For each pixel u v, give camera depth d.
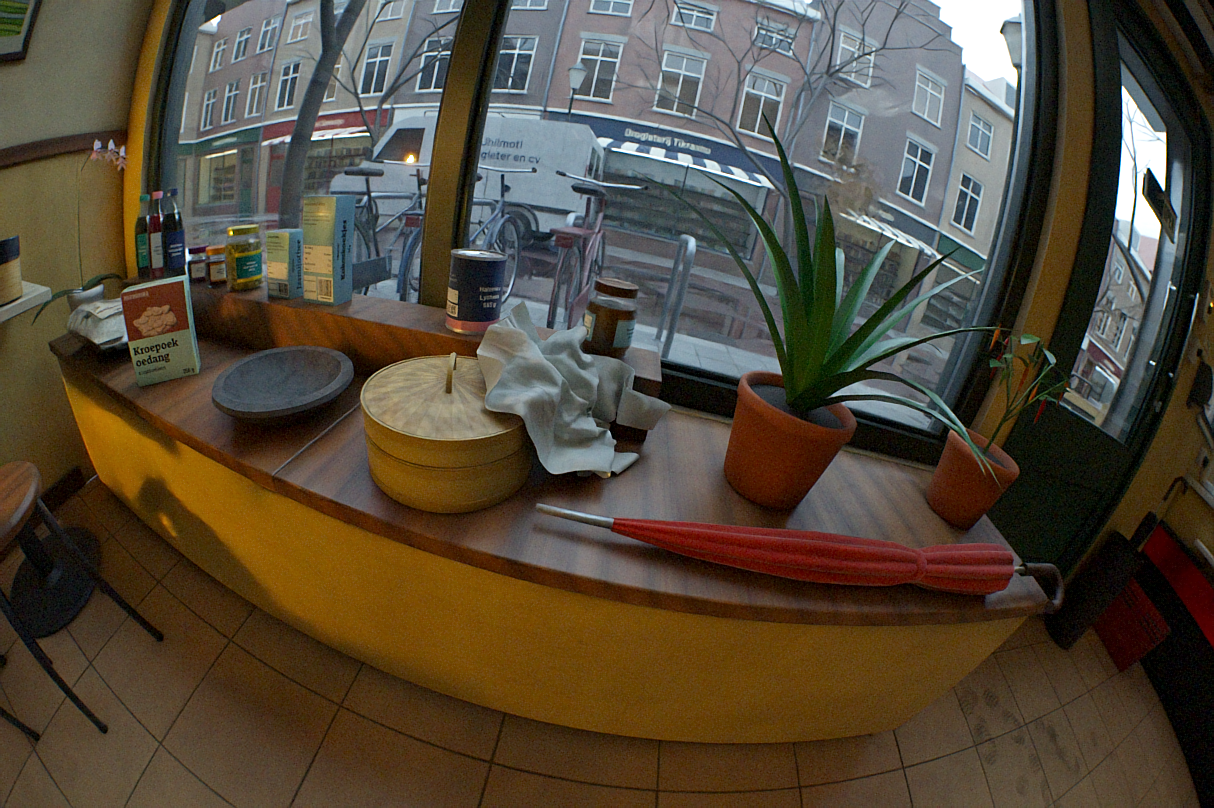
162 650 0.438
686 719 0.532
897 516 0.528
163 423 0.373
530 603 0.417
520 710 0.576
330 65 2.102
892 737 0.608
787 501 0.492
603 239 2.958
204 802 0.241
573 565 0.369
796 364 0.454
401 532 0.364
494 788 0.499
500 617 0.439
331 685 0.580
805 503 0.525
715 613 0.363
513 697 0.551
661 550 0.407
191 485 0.455
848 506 0.534
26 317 0.329
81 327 0.372
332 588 0.482
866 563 0.363
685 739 0.579
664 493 0.496
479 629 0.459
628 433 0.594
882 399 0.379
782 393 0.533
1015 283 0.520
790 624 0.394
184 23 0.383
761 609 0.356
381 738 0.524
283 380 0.499
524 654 0.474
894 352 0.389
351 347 0.585
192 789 0.246
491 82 0.537
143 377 0.407
